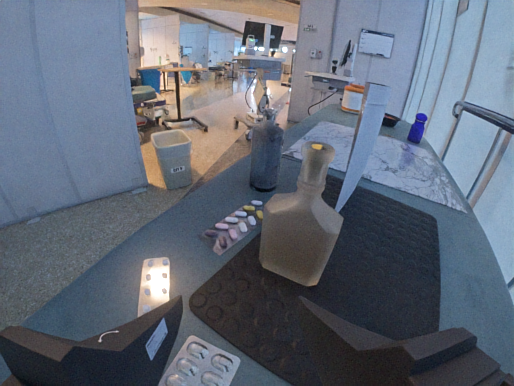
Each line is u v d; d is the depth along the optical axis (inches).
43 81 34.31
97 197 57.57
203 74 369.03
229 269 10.04
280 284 9.54
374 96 9.18
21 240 39.04
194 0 182.55
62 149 45.10
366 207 15.18
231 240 11.80
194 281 9.38
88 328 6.53
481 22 25.21
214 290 9.00
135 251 10.36
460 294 8.82
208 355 6.66
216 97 208.14
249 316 8.11
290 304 8.69
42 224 45.32
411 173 21.31
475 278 9.63
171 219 12.77
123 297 8.10
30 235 41.18
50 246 40.04
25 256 35.63
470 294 8.73
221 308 8.30
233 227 12.69
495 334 6.43
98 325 6.76
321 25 103.20
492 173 21.90
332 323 3.10
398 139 32.91
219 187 16.23
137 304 7.96
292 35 558.75
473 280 9.52
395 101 106.43
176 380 5.60
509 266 14.53
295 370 6.34
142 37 257.88
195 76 315.67
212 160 84.33
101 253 41.71
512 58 17.35
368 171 20.49
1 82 27.32
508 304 7.69
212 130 115.91
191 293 8.84
